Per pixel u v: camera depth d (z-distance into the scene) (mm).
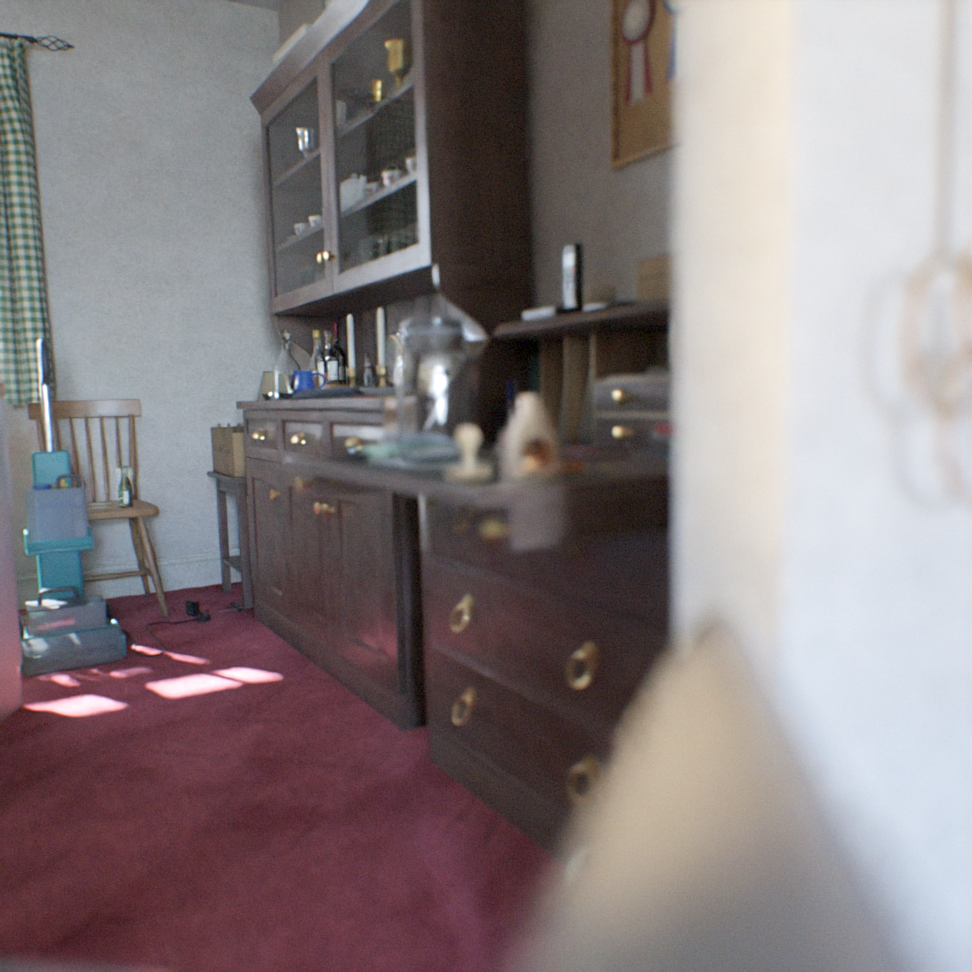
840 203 667
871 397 707
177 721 2319
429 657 1986
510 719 1687
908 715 772
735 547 713
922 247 724
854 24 658
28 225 3356
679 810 308
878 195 690
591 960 256
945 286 745
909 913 229
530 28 2261
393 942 1357
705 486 737
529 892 1484
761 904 237
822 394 676
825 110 650
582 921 283
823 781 300
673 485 1233
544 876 1532
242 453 3536
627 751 412
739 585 712
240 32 3883
